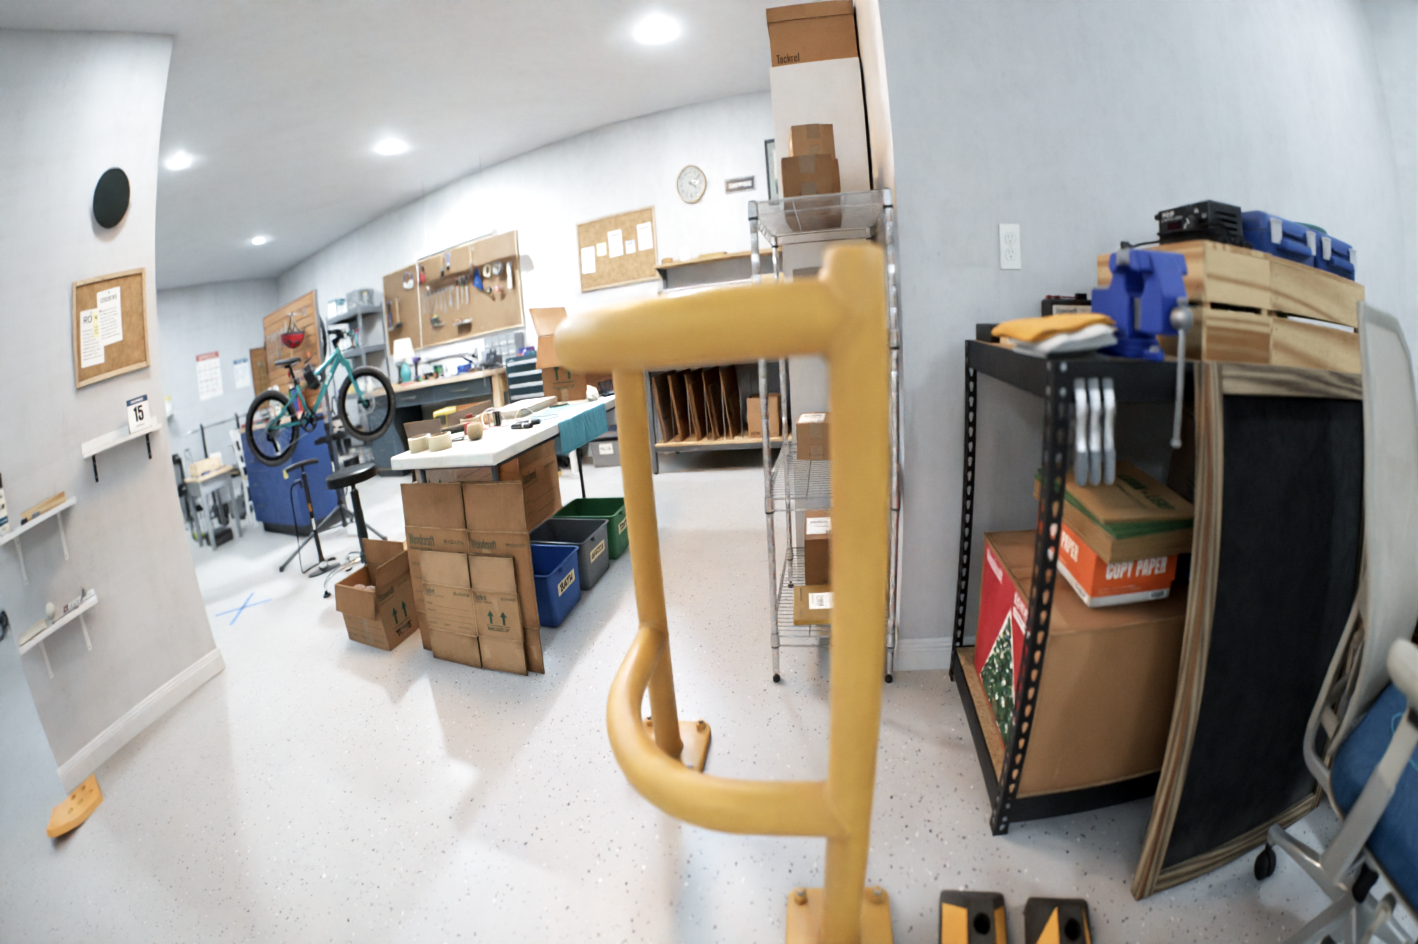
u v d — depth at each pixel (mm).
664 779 781
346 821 1053
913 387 1424
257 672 1646
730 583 2342
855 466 580
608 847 1084
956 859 933
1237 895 512
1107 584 874
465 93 3132
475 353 5173
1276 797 563
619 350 622
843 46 1809
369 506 4164
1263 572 597
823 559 1831
